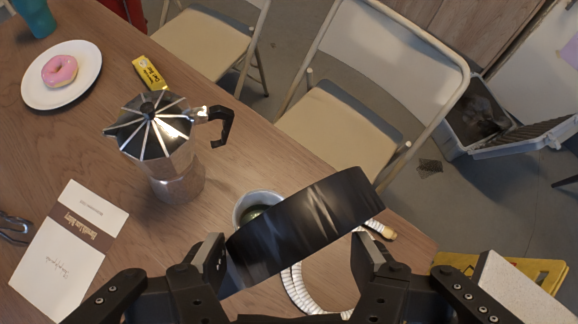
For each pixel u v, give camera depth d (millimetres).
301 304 434
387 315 73
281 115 1045
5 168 457
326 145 933
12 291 369
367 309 76
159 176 397
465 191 1463
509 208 1458
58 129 513
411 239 522
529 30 1388
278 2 1916
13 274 379
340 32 853
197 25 1096
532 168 1618
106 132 342
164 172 388
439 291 95
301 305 434
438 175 1480
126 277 97
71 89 550
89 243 433
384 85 860
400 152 933
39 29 586
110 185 484
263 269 126
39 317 363
